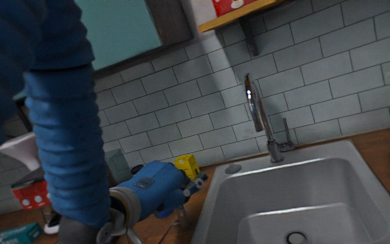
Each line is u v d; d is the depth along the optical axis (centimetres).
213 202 89.5
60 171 37.7
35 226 113.6
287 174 96.1
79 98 35.1
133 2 69.4
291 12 91.1
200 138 114.7
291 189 97.3
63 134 35.4
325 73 95.1
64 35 30.5
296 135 104.9
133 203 52.5
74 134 35.9
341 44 91.1
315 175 93.7
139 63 110.1
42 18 25.9
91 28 74.3
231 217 98.3
